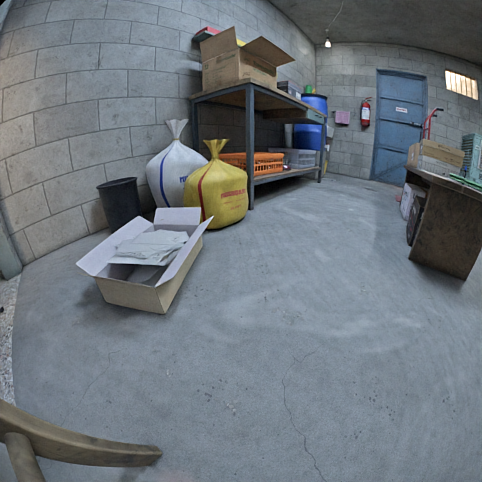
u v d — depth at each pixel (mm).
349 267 715
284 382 351
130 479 135
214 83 1045
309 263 748
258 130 1974
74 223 912
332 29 1636
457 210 511
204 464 195
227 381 356
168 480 155
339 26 1504
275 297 589
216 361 400
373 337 425
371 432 216
